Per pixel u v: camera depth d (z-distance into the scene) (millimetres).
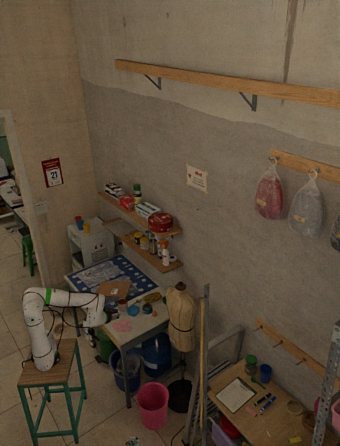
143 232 3473
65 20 3286
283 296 2247
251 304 2514
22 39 3150
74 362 3741
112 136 3387
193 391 2644
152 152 2930
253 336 2604
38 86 3342
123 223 3652
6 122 3293
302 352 2242
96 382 3535
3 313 4386
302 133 1808
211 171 2428
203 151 2432
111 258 3928
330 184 1771
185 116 2473
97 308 2746
